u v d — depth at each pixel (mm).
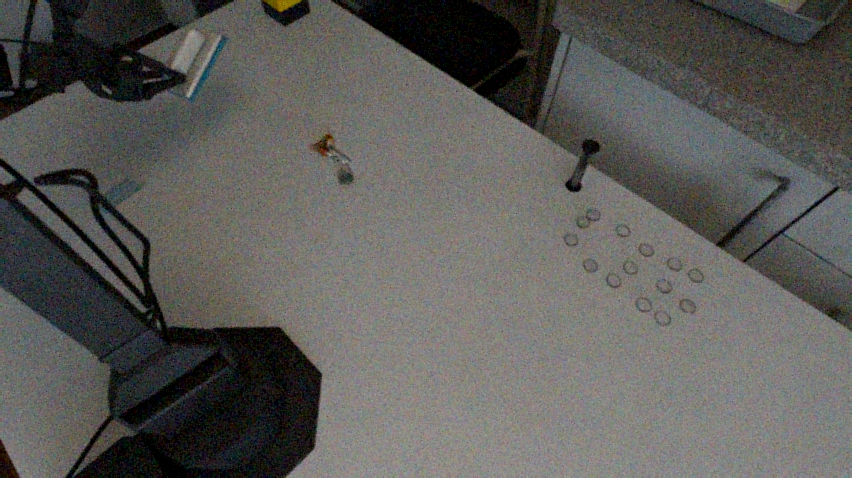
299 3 909
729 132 664
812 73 612
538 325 595
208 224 681
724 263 638
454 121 782
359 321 601
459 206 692
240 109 802
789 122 567
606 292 618
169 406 414
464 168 729
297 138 766
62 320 329
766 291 616
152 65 598
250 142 762
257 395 474
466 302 613
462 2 1275
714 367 565
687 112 693
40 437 533
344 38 898
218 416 464
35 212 695
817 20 605
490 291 620
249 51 882
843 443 520
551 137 947
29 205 702
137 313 370
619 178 876
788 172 636
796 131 561
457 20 1212
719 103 609
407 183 715
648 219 676
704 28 662
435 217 682
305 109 800
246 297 620
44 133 778
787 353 573
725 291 617
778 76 609
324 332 594
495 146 752
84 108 808
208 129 779
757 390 551
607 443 523
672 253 647
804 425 530
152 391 397
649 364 568
